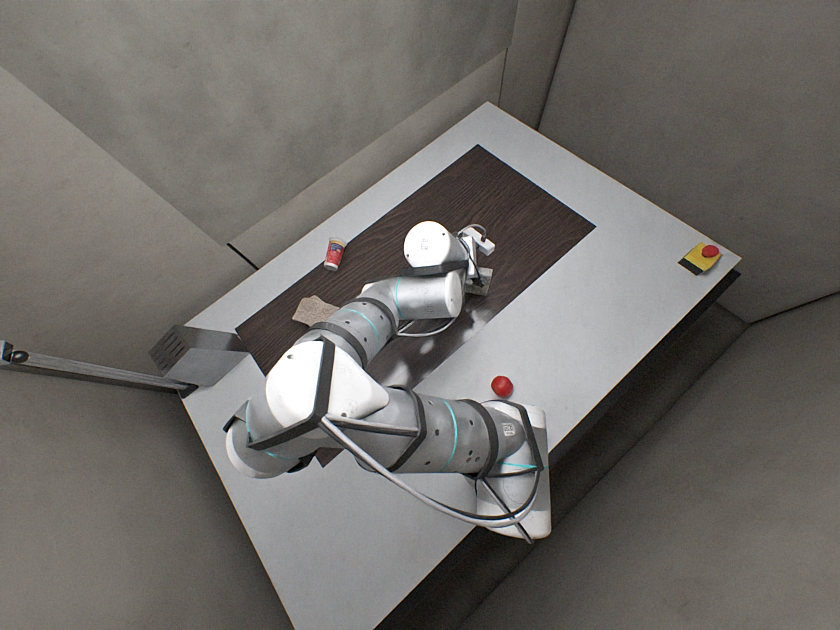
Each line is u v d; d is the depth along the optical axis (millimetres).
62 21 563
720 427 1147
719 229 1481
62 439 913
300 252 1213
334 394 304
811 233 1231
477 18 1107
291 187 1107
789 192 1204
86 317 969
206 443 990
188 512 1099
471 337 1010
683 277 998
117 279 948
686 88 1245
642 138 1489
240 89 807
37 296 844
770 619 579
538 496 481
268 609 1101
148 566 873
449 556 812
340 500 887
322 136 1045
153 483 1062
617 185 1150
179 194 890
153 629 784
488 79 1358
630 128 1502
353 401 313
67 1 552
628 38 1288
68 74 610
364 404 322
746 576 670
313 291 1142
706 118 1256
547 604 1061
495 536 1480
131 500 960
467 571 1445
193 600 911
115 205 812
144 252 943
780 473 811
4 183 659
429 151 1320
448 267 607
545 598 1093
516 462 494
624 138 1553
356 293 1118
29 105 608
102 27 597
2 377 892
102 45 612
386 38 953
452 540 821
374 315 529
